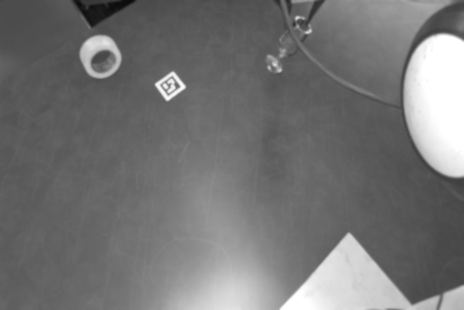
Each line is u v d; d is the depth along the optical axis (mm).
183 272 709
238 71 938
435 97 150
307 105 886
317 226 747
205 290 693
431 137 159
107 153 833
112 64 927
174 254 726
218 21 1022
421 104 160
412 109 170
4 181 805
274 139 844
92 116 881
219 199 778
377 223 748
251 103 891
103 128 865
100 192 789
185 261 719
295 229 745
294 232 742
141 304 684
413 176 795
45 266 719
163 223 755
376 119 865
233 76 931
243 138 846
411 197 773
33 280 707
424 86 157
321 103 888
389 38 984
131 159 825
